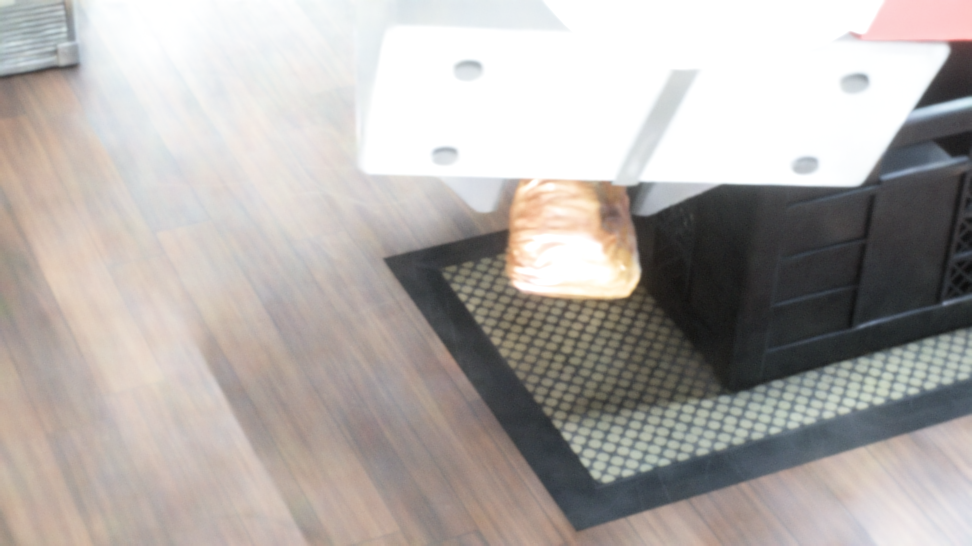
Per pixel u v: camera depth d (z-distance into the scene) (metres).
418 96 0.407
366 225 2.358
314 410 2.088
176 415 2.074
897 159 2.103
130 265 2.279
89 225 2.339
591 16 0.359
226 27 2.718
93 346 2.160
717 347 2.125
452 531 1.951
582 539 1.949
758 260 2.027
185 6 2.760
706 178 0.445
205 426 2.062
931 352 2.194
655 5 0.349
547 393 2.116
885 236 2.096
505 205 2.401
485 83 0.404
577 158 0.433
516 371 2.143
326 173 2.443
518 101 0.411
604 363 2.159
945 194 2.099
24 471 1.999
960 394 2.144
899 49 0.402
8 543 1.917
